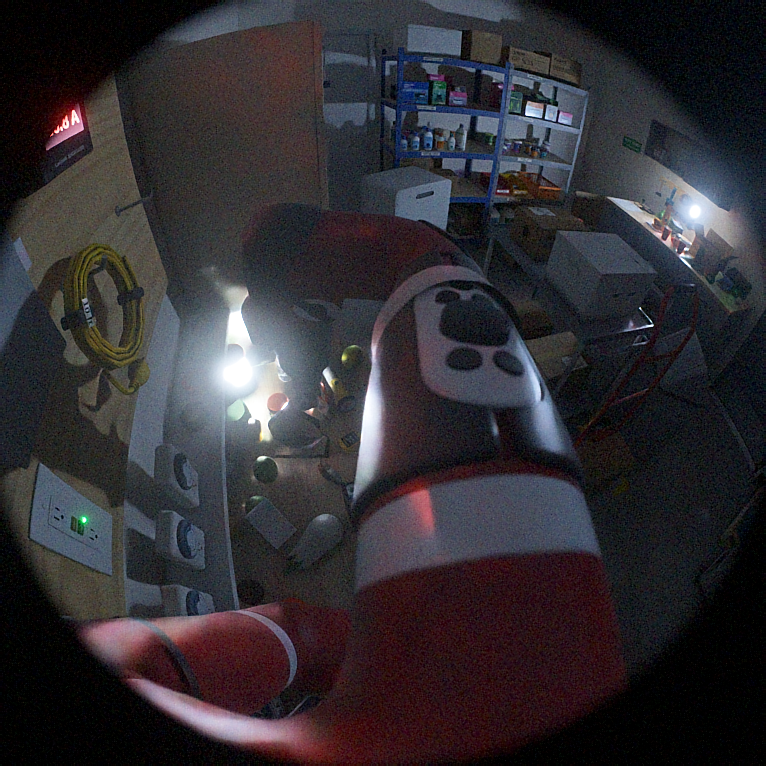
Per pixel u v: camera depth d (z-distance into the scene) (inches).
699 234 67.59
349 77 85.52
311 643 12.30
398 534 3.72
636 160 93.07
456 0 65.06
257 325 15.39
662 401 57.13
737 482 63.28
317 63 20.54
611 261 49.40
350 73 84.42
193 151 23.43
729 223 62.83
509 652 2.20
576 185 132.61
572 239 52.79
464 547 3.19
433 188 87.47
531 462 3.94
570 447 4.45
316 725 2.17
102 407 15.49
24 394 6.68
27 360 6.98
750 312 63.38
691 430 76.53
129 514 16.51
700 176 61.36
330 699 2.61
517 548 3.05
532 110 89.01
